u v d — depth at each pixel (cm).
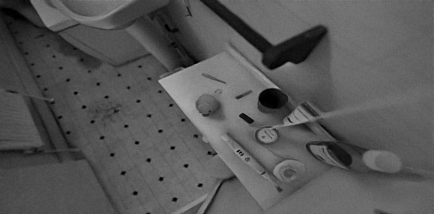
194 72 51.4
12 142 89.0
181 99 48.2
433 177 22.3
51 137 116.8
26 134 97.9
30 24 166.6
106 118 130.4
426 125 19.1
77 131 126.9
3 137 87.3
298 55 23.1
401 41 15.1
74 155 120.6
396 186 24.2
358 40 18.2
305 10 20.9
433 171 23.2
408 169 26.3
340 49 20.9
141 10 62.3
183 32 102.9
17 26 165.9
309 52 24.5
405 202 20.8
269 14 26.9
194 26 70.8
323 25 20.4
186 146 122.0
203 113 41.2
